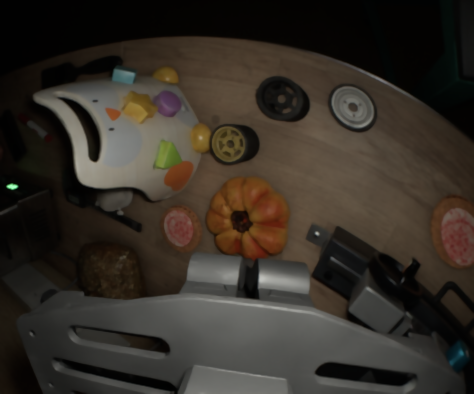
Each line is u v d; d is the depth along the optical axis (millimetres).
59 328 78
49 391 102
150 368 73
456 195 94
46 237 614
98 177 219
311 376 55
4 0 711
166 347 615
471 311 127
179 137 246
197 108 242
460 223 100
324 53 396
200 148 262
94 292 517
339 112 132
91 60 265
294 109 154
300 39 407
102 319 70
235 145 222
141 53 221
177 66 214
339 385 53
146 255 474
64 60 287
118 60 236
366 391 51
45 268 809
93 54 255
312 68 129
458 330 138
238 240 300
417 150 107
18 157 538
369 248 197
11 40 1087
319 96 148
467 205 84
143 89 212
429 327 153
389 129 118
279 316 51
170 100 216
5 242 506
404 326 161
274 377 60
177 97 219
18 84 385
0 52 1239
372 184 168
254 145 219
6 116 462
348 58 347
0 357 587
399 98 86
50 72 307
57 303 91
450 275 139
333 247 198
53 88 182
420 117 81
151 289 525
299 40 414
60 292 100
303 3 252
